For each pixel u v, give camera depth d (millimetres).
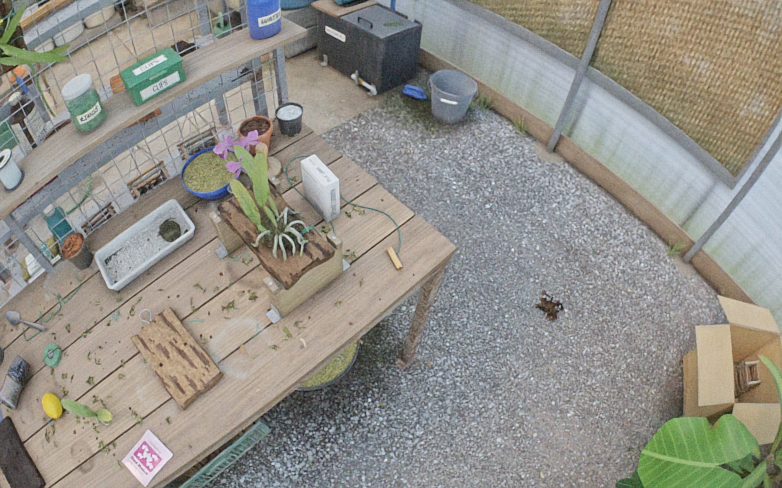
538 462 1488
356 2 2621
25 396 713
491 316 1882
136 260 974
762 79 1218
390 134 2531
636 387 1668
